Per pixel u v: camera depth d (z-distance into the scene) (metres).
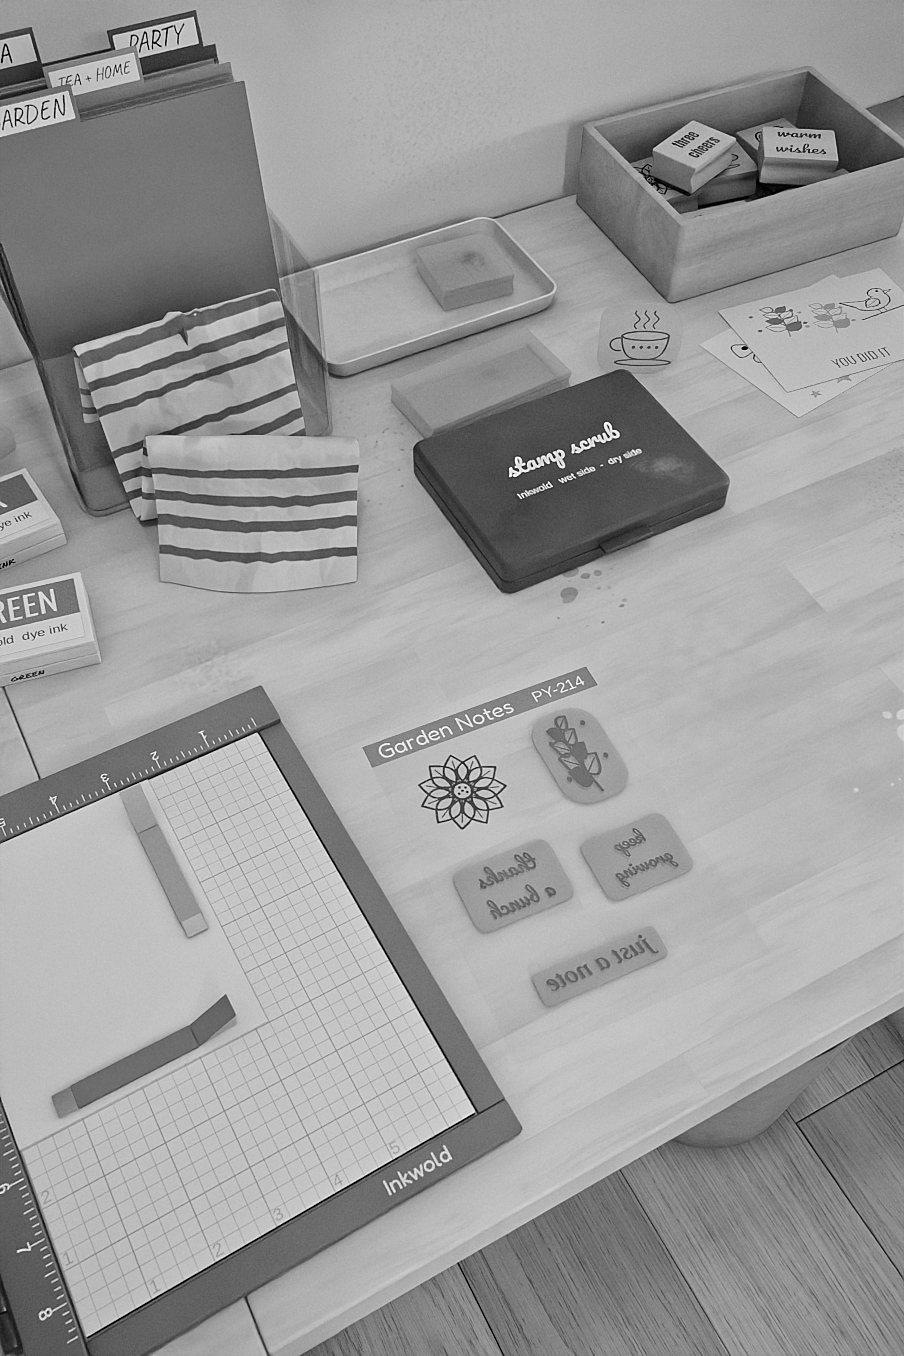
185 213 0.683
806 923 0.579
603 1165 0.520
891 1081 1.306
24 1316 0.469
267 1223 0.491
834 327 0.840
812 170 0.874
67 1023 0.538
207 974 0.552
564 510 0.707
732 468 0.760
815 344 0.830
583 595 0.698
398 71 0.807
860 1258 1.204
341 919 0.569
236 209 0.695
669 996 0.557
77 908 0.571
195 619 0.687
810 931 0.577
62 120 0.625
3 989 0.548
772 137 0.882
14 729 0.642
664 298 0.859
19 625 0.658
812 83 0.927
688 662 0.670
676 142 0.877
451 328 0.815
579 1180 0.518
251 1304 0.483
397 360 0.819
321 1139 0.510
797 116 0.954
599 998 0.556
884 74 1.016
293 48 0.763
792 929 0.577
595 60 0.873
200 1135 0.511
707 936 0.574
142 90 0.654
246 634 0.680
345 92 0.800
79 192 0.650
